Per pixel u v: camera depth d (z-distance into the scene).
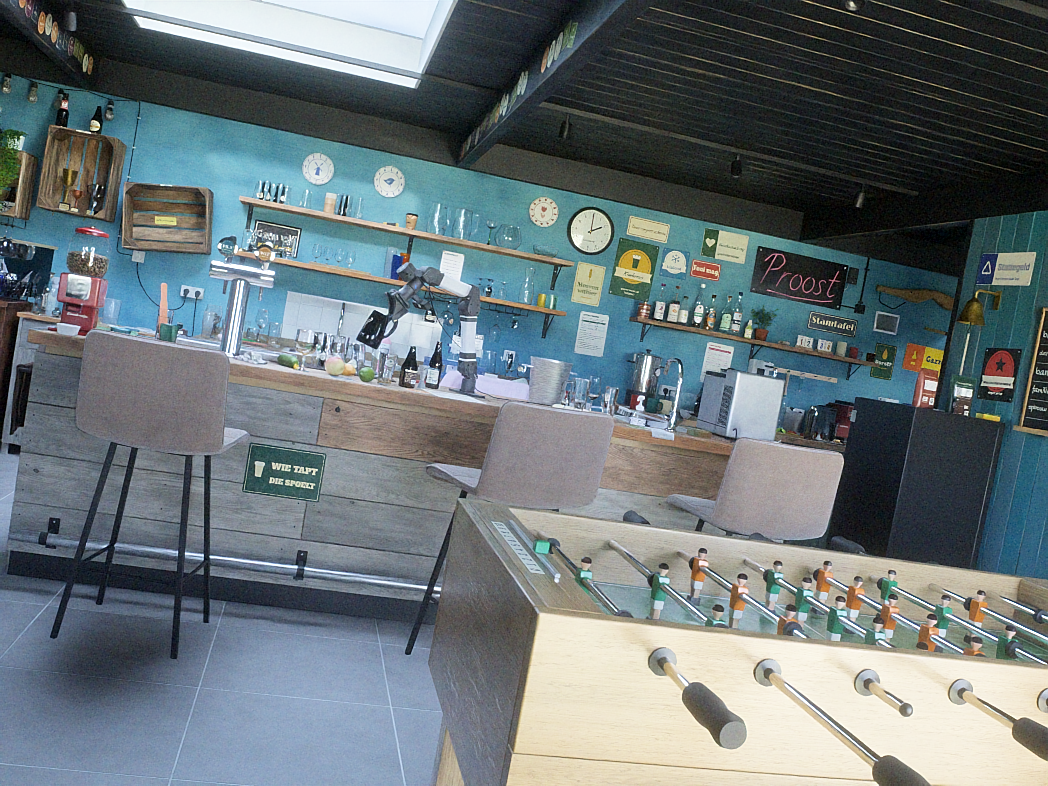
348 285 6.550
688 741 1.280
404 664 3.543
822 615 2.035
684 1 3.420
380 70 5.058
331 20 5.300
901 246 7.299
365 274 6.272
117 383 3.092
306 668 3.330
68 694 2.783
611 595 1.889
